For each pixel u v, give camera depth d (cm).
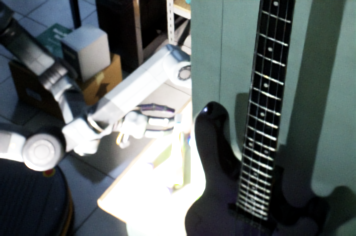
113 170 269.7
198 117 97.7
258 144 91.7
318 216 97.8
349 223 116.6
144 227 165.4
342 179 109.9
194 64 112.3
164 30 333.1
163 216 168.5
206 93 115.6
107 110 159.6
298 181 117.1
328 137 105.1
